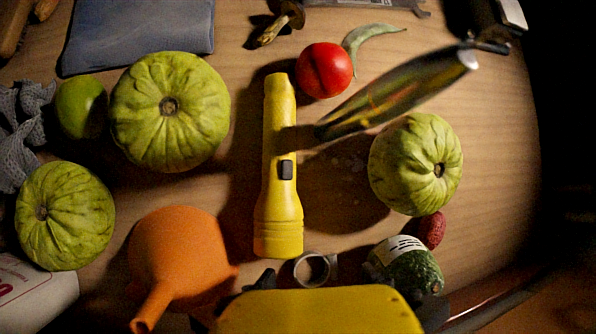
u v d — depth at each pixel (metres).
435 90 0.088
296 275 0.246
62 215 0.143
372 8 0.272
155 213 0.220
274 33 0.235
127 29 0.217
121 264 0.217
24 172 0.168
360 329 0.082
